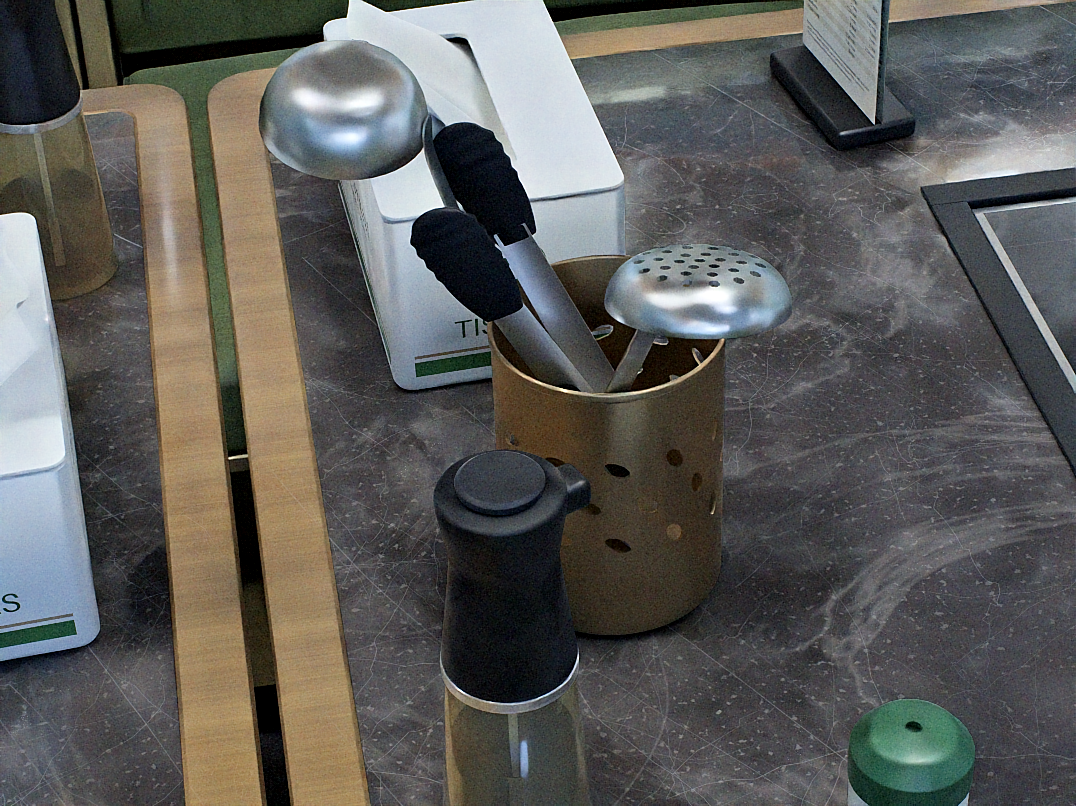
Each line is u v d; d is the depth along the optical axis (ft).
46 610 3.457
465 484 2.807
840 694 3.398
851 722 3.355
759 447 3.830
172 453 3.865
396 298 3.851
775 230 4.303
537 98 4.020
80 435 3.911
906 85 4.674
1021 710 3.362
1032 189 4.364
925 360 3.992
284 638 3.523
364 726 3.380
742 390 3.946
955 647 3.464
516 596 2.843
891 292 4.145
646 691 3.415
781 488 3.750
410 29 4.089
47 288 3.799
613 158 3.868
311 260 4.277
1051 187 4.367
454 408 3.934
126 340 4.109
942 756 2.931
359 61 3.171
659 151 4.519
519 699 2.921
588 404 3.240
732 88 4.687
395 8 7.011
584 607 3.467
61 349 4.095
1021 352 3.988
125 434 3.909
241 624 3.556
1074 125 4.542
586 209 3.821
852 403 3.910
